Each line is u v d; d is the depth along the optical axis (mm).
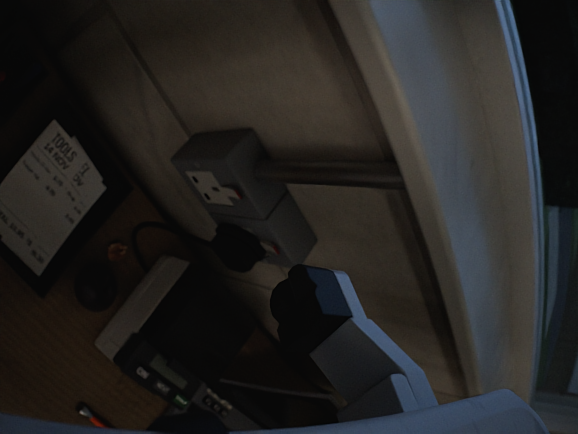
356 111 301
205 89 370
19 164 426
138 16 337
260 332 781
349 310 105
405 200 344
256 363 778
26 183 435
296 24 268
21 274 444
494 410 91
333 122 321
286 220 416
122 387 562
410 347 546
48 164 456
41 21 426
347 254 451
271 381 814
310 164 341
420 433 73
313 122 332
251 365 769
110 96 468
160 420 55
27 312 450
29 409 441
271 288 642
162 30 337
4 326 423
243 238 424
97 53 414
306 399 562
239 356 744
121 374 561
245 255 420
